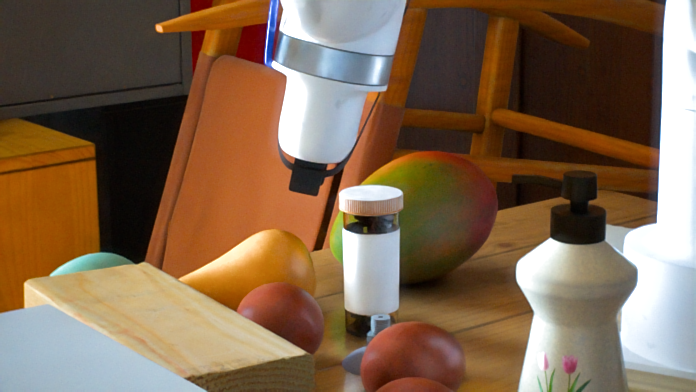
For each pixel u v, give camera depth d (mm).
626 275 816
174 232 1854
